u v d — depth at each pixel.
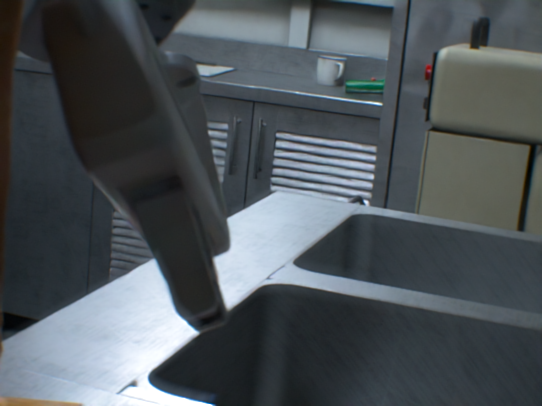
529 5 2.008
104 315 0.944
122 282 1.045
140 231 0.447
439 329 1.058
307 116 2.855
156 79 0.358
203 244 0.463
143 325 0.929
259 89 2.864
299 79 3.174
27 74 3.117
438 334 1.059
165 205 0.413
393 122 2.145
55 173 3.148
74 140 0.353
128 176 0.373
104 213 3.118
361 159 2.830
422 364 1.071
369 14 3.168
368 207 1.497
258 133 2.864
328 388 1.111
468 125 1.668
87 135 0.351
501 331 1.037
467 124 1.668
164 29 0.480
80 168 3.116
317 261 1.301
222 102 2.928
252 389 1.112
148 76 0.356
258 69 3.304
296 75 3.267
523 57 1.636
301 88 2.934
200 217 0.468
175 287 0.416
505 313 1.064
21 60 3.093
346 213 1.446
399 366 1.080
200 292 0.414
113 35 0.363
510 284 1.418
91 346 0.866
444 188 1.699
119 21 0.365
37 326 0.898
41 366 0.812
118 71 0.357
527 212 1.653
